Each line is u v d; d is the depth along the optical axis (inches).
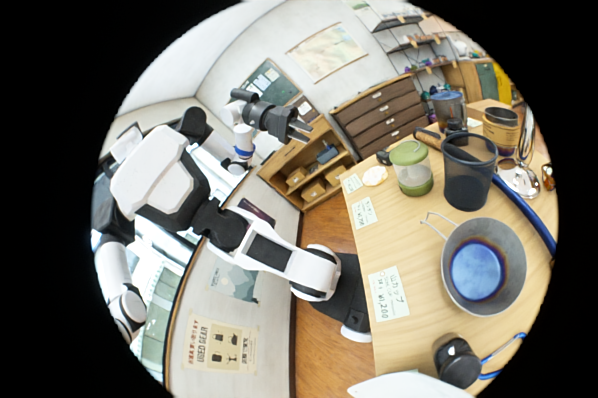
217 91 33.99
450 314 3.77
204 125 10.88
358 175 15.48
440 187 7.84
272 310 34.63
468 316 3.02
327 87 41.99
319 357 25.96
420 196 8.74
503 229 2.80
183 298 16.28
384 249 8.53
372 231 10.00
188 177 9.16
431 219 7.31
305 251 16.24
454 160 4.34
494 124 3.18
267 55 27.05
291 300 42.42
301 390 19.32
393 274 7.12
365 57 29.76
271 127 11.60
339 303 28.32
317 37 22.61
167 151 6.58
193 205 10.43
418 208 8.39
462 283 4.16
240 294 29.34
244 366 17.07
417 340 4.03
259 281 36.64
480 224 3.98
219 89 33.58
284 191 67.17
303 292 14.93
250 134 14.79
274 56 28.12
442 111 7.63
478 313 2.20
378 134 44.17
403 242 7.89
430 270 5.82
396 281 6.75
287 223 62.25
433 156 9.59
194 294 19.07
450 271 4.84
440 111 7.85
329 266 16.59
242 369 16.09
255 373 17.44
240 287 30.46
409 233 7.93
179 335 10.65
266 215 52.77
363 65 33.01
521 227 2.31
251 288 33.15
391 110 36.48
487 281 3.14
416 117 36.82
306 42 24.40
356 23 15.63
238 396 9.28
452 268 4.96
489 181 3.60
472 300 3.23
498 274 2.78
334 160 53.76
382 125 41.32
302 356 28.30
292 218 67.37
